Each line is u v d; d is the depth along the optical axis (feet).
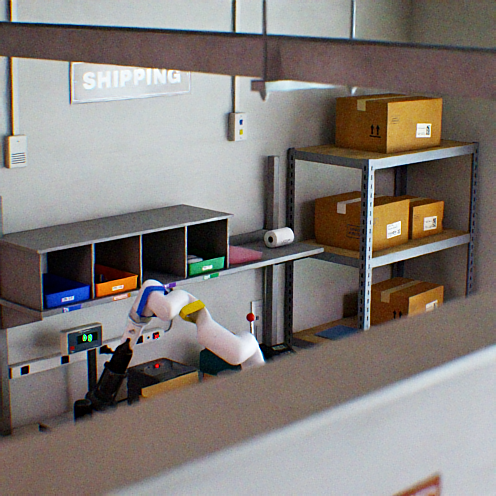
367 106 16.890
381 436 3.860
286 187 17.231
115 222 14.370
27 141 13.719
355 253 16.779
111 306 15.041
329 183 17.947
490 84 6.467
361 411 3.691
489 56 6.447
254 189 16.731
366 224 16.293
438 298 18.377
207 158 15.957
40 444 3.247
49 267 14.015
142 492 3.028
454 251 18.914
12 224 13.721
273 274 16.985
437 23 18.555
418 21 18.793
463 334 4.376
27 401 14.226
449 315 4.627
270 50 7.524
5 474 3.036
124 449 3.232
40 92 13.759
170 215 14.862
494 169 18.208
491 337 4.342
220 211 16.284
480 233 18.535
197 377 14.049
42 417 14.433
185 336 16.108
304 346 17.389
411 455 4.010
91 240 13.355
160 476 3.073
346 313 18.704
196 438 3.327
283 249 16.235
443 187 18.896
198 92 15.663
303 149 17.049
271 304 17.067
